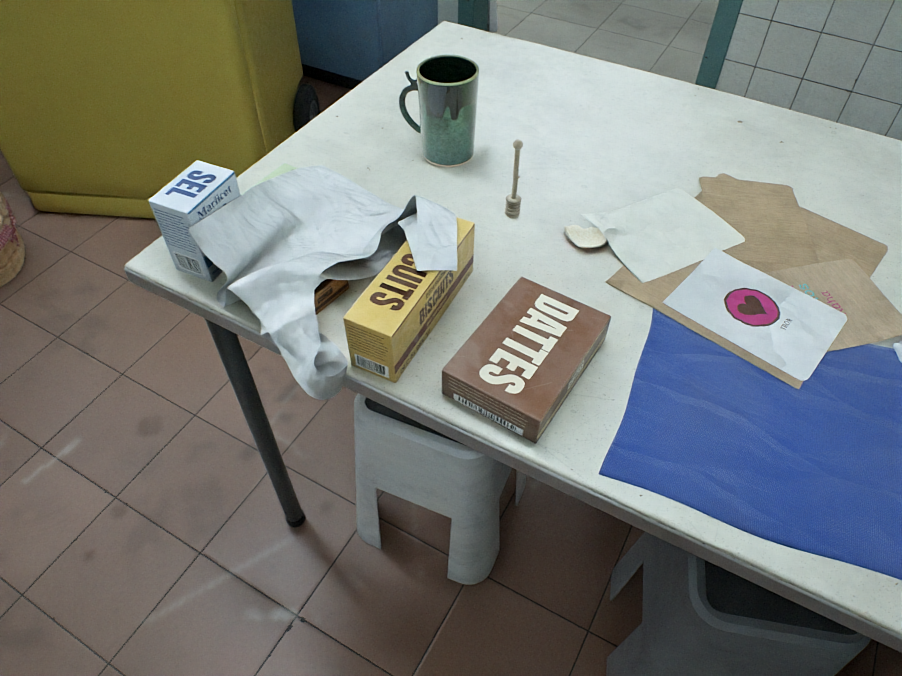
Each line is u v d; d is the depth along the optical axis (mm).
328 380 666
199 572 1303
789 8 1921
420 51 1167
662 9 3079
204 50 1590
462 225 730
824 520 578
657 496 596
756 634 824
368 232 806
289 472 1453
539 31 2906
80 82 1689
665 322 735
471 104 867
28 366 1647
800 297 758
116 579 1291
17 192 2129
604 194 891
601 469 612
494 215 860
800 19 1926
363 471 1151
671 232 835
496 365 644
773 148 969
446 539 1352
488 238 830
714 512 583
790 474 609
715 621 832
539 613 1253
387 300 654
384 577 1299
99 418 1544
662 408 658
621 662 1102
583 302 757
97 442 1500
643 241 822
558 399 631
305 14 2335
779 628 822
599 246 805
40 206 2030
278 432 1521
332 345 699
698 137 987
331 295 747
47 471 1449
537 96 1063
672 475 608
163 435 1514
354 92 1070
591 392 673
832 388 675
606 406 661
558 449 628
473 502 1082
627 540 1350
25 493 1413
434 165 934
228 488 1426
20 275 1867
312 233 832
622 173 924
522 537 1355
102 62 1641
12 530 1356
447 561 1321
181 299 775
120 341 1703
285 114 2075
